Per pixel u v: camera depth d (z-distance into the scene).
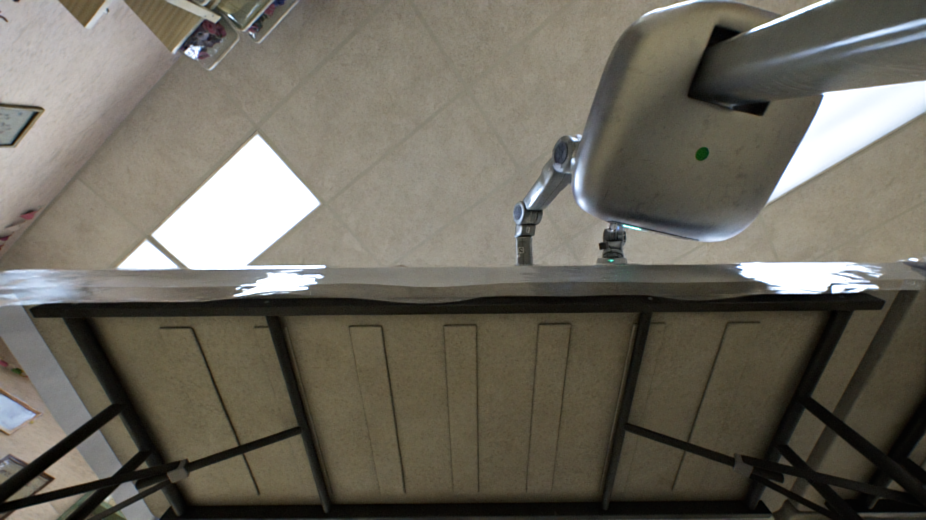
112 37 1.521
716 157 0.718
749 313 0.661
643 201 0.758
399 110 1.984
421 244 2.313
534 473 0.833
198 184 2.146
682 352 0.697
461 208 2.217
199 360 0.692
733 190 0.746
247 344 0.684
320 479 0.813
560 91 1.949
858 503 0.874
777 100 0.612
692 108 0.676
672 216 0.775
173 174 2.122
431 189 2.167
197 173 2.120
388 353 0.694
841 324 0.639
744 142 0.705
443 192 2.175
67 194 2.168
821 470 0.842
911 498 0.536
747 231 2.289
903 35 0.348
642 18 0.661
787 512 0.930
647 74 0.660
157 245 2.306
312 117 1.996
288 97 1.953
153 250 2.326
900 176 2.149
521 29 1.829
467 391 0.728
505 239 2.303
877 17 0.368
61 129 1.761
